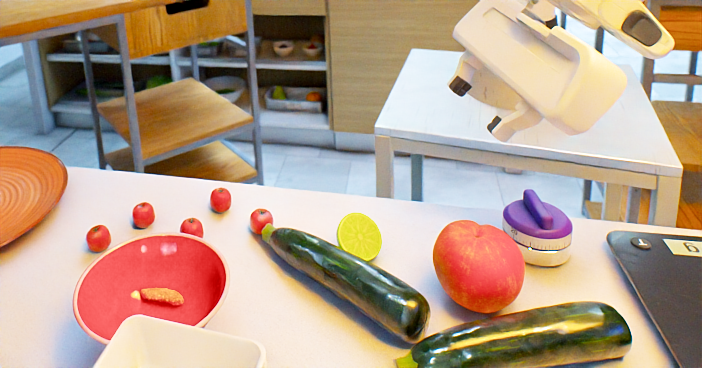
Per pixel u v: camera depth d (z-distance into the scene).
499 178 2.350
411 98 0.971
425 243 0.659
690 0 1.415
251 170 2.086
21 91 3.736
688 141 1.641
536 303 0.562
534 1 0.618
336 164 2.555
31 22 1.574
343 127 2.583
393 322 0.520
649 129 0.810
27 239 0.725
